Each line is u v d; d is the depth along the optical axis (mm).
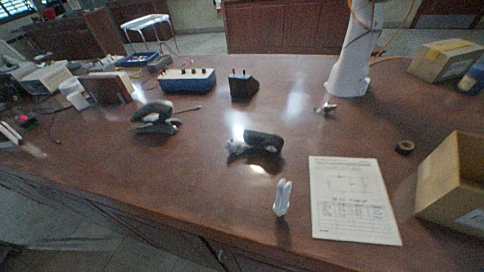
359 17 544
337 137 599
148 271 1361
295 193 499
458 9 2971
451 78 714
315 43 2819
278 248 429
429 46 685
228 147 579
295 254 418
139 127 738
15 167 742
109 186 601
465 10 2952
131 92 918
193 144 663
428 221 414
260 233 449
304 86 801
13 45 4217
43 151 780
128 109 881
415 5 3111
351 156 548
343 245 409
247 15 2802
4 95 1304
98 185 611
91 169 663
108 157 689
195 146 656
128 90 900
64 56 4138
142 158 657
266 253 511
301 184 512
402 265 372
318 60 935
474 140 389
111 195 577
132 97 951
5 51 1254
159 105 637
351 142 580
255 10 2720
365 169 512
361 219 434
